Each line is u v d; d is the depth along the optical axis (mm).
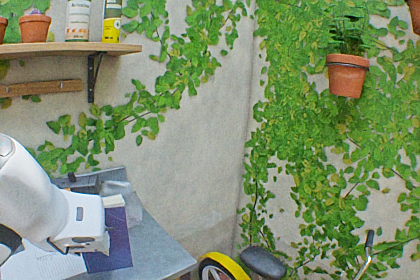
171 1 781
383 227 697
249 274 1319
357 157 775
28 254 430
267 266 768
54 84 594
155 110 855
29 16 408
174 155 964
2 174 158
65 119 651
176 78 878
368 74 702
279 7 944
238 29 1023
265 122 1115
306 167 960
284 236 1091
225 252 1398
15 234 188
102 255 431
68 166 685
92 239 270
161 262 499
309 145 938
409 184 614
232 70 1060
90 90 676
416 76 561
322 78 857
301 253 1010
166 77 847
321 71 852
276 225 1127
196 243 1191
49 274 393
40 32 445
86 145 712
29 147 593
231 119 1131
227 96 1078
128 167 840
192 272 1238
